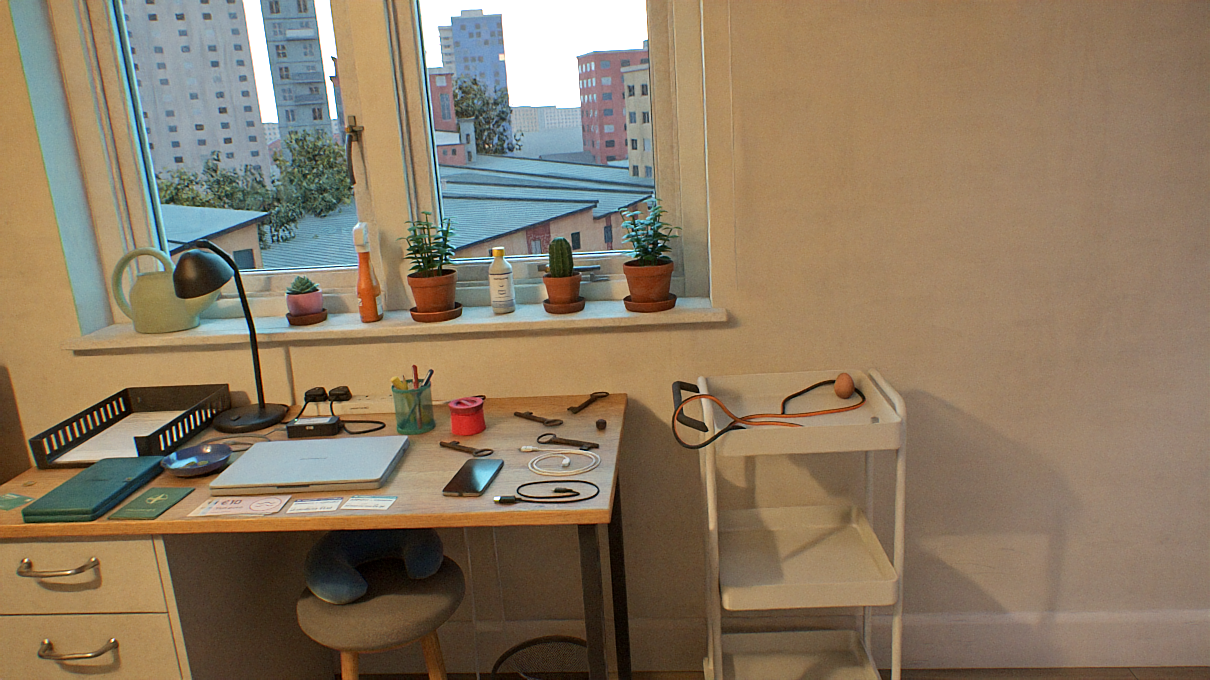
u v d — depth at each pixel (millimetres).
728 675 2081
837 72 1874
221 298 2262
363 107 2101
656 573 2210
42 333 2167
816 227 1961
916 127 1890
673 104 2063
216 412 2050
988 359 2008
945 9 1826
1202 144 1856
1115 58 1826
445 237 2032
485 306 2196
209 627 1717
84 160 2186
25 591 1628
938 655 2190
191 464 1772
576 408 1948
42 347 2177
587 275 2195
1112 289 1947
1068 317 1970
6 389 2214
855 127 1900
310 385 2150
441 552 1874
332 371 2136
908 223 1943
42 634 1650
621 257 2188
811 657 2127
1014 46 1835
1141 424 2020
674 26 2003
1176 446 2027
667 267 2006
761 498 2137
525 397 2074
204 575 1707
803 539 2017
